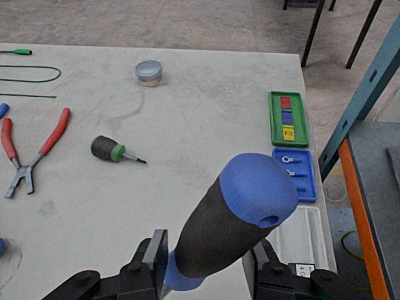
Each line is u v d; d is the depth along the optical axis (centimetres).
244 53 60.0
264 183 9.7
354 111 41.2
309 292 10.1
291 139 43.8
